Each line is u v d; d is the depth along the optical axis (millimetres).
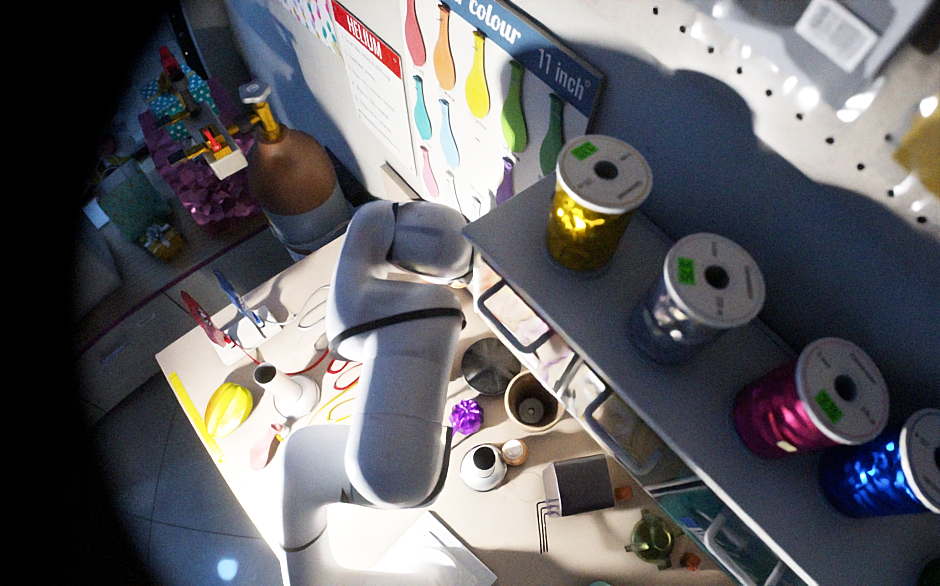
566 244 368
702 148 358
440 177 748
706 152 357
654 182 418
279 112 1438
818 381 282
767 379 331
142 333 1306
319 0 693
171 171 1086
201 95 1061
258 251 1493
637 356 375
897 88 218
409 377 368
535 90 446
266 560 1358
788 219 339
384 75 679
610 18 322
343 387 827
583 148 334
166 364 772
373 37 630
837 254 325
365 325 377
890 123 231
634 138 403
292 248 1146
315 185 994
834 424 270
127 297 1207
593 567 775
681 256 306
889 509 296
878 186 258
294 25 852
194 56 1345
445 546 737
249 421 765
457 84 541
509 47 434
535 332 493
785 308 394
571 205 329
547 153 489
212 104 1110
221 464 721
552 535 787
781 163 316
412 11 505
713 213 390
